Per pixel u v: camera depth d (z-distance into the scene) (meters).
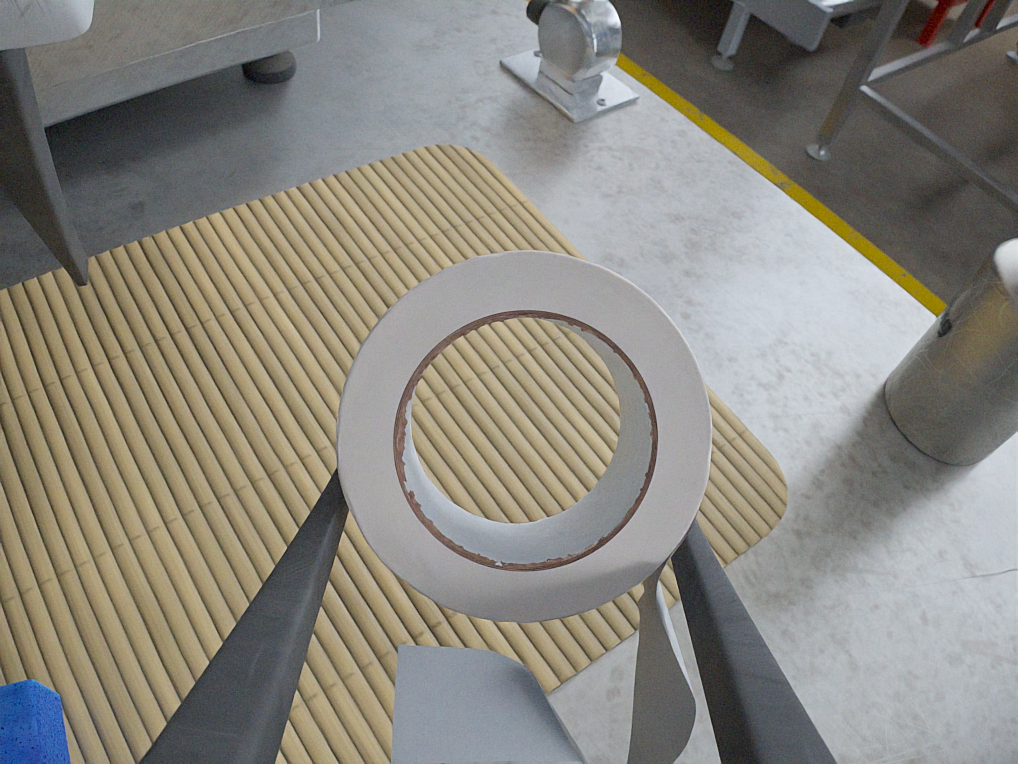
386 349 0.162
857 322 0.377
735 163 0.440
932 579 0.296
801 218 0.419
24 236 0.333
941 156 1.700
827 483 0.316
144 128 0.387
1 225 0.335
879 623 0.282
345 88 0.430
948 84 2.382
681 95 2.050
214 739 0.112
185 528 0.263
